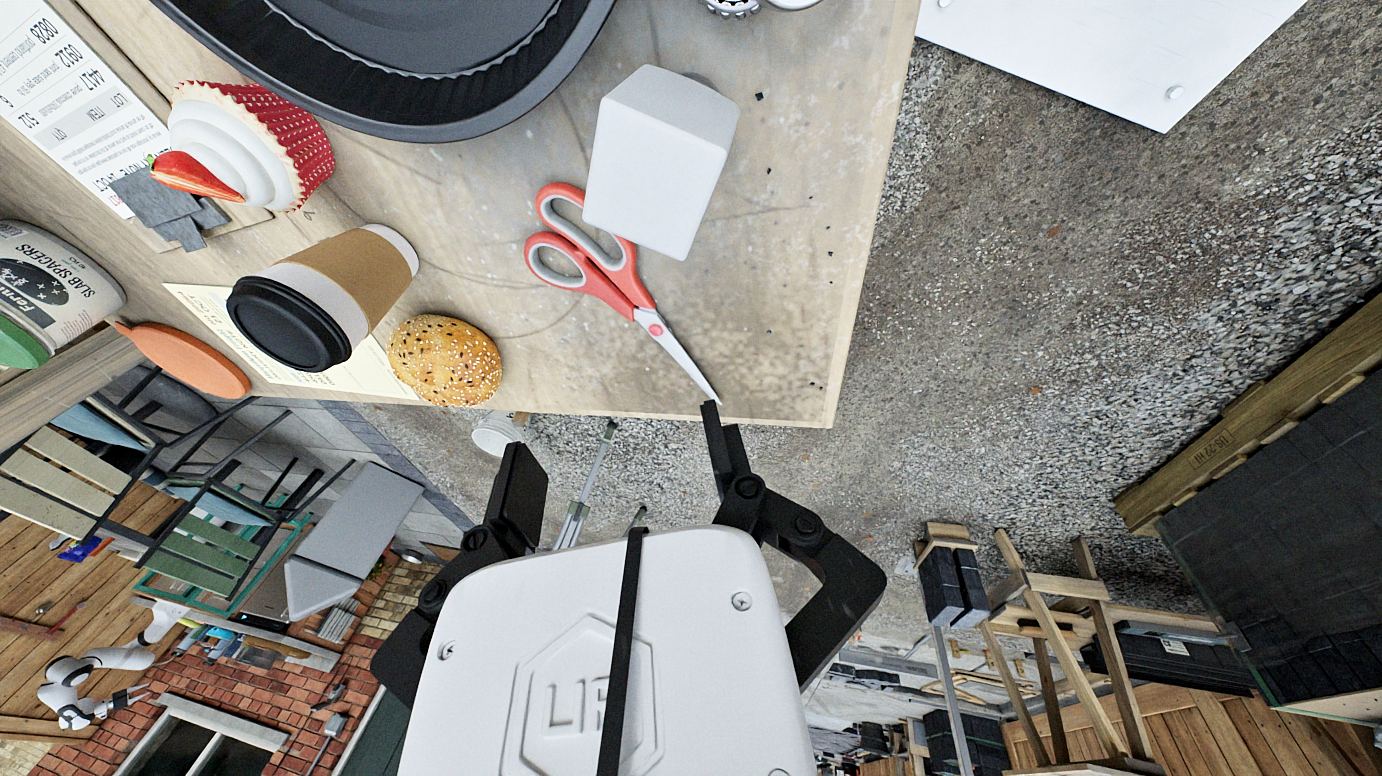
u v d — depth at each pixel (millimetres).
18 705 3137
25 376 497
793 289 272
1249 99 691
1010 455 1405
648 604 108
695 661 97
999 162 823
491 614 116
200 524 1981
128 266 400
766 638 99
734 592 108
